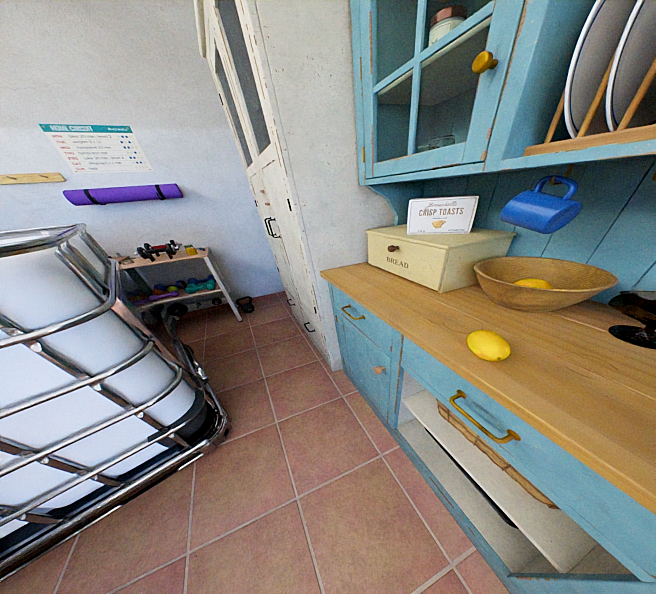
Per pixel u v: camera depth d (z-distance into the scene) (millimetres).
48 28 1112
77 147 1356
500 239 618
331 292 966
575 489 313
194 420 925
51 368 560
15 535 737
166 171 1569
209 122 1515
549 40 310
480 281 555
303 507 806
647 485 228
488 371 378
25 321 499
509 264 623
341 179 769
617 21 294
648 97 329
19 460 589
